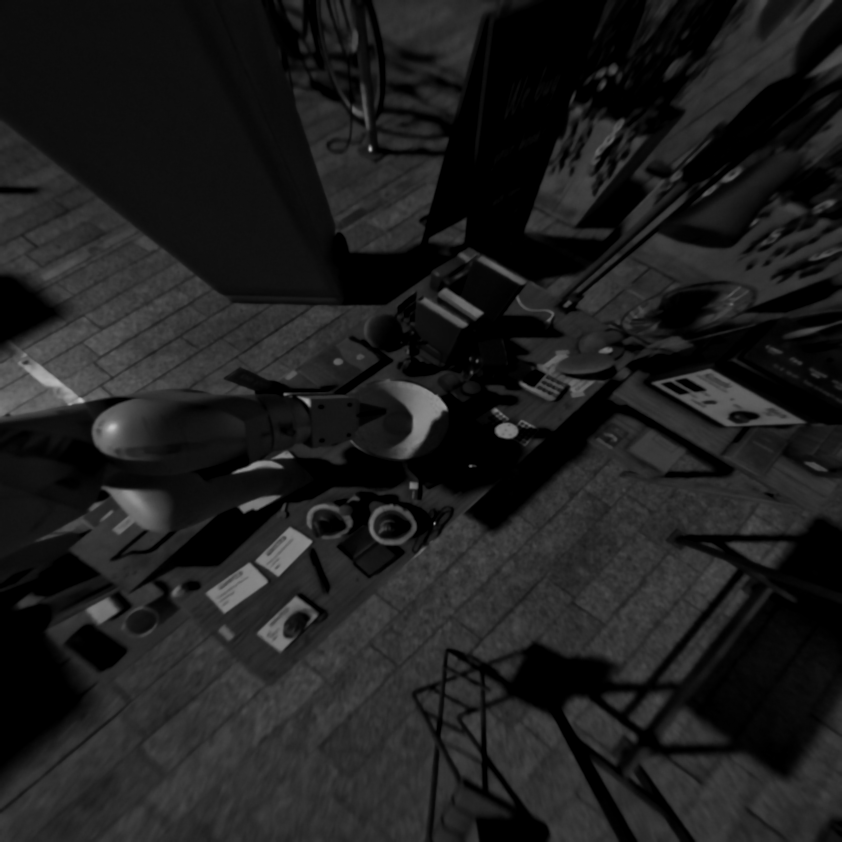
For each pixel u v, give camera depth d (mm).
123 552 393
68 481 116
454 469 544
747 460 680
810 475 688
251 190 796
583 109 1173
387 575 497
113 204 853
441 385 531
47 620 410
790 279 1234
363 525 509
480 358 444
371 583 493
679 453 1091
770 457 683
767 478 685
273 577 493
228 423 153
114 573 414
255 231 952
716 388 604
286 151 774
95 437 123
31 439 128
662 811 834
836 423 511
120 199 835
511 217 1235
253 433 160
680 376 635
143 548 423
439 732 841
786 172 197
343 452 550
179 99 585
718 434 712
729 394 598
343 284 1418
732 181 216
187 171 743
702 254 1347
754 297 358
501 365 447
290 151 799
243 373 433
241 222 914
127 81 557
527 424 567
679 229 269
